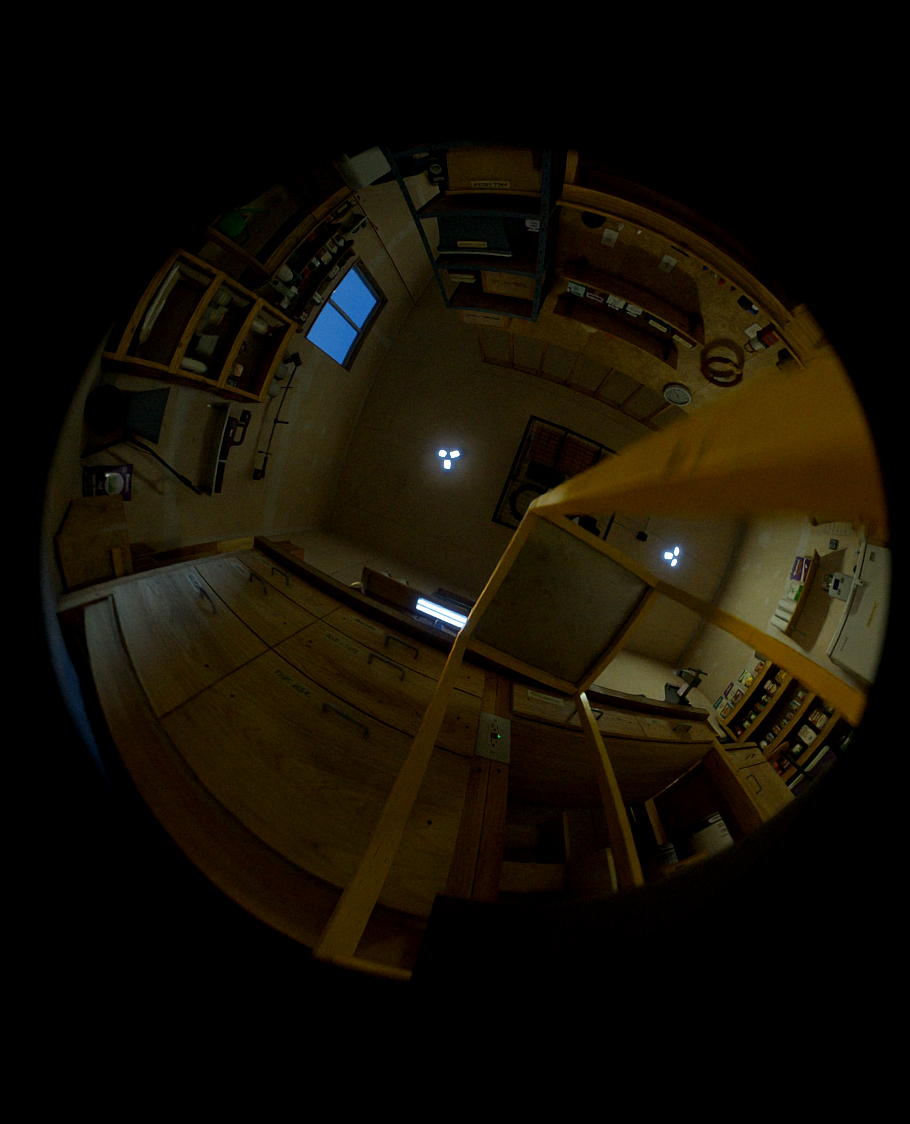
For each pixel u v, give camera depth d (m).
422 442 2.801
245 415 1.208
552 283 0.882
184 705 0.161
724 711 1.284
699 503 0.055
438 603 1.906
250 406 1.292
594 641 0.547
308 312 1.130
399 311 2.162
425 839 0.178
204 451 1.059
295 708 0.305
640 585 0.495
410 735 0.365
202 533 1.309
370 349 2.247
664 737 0.465
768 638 0.138
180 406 0.658
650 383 1.454
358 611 0.727
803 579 0.813
